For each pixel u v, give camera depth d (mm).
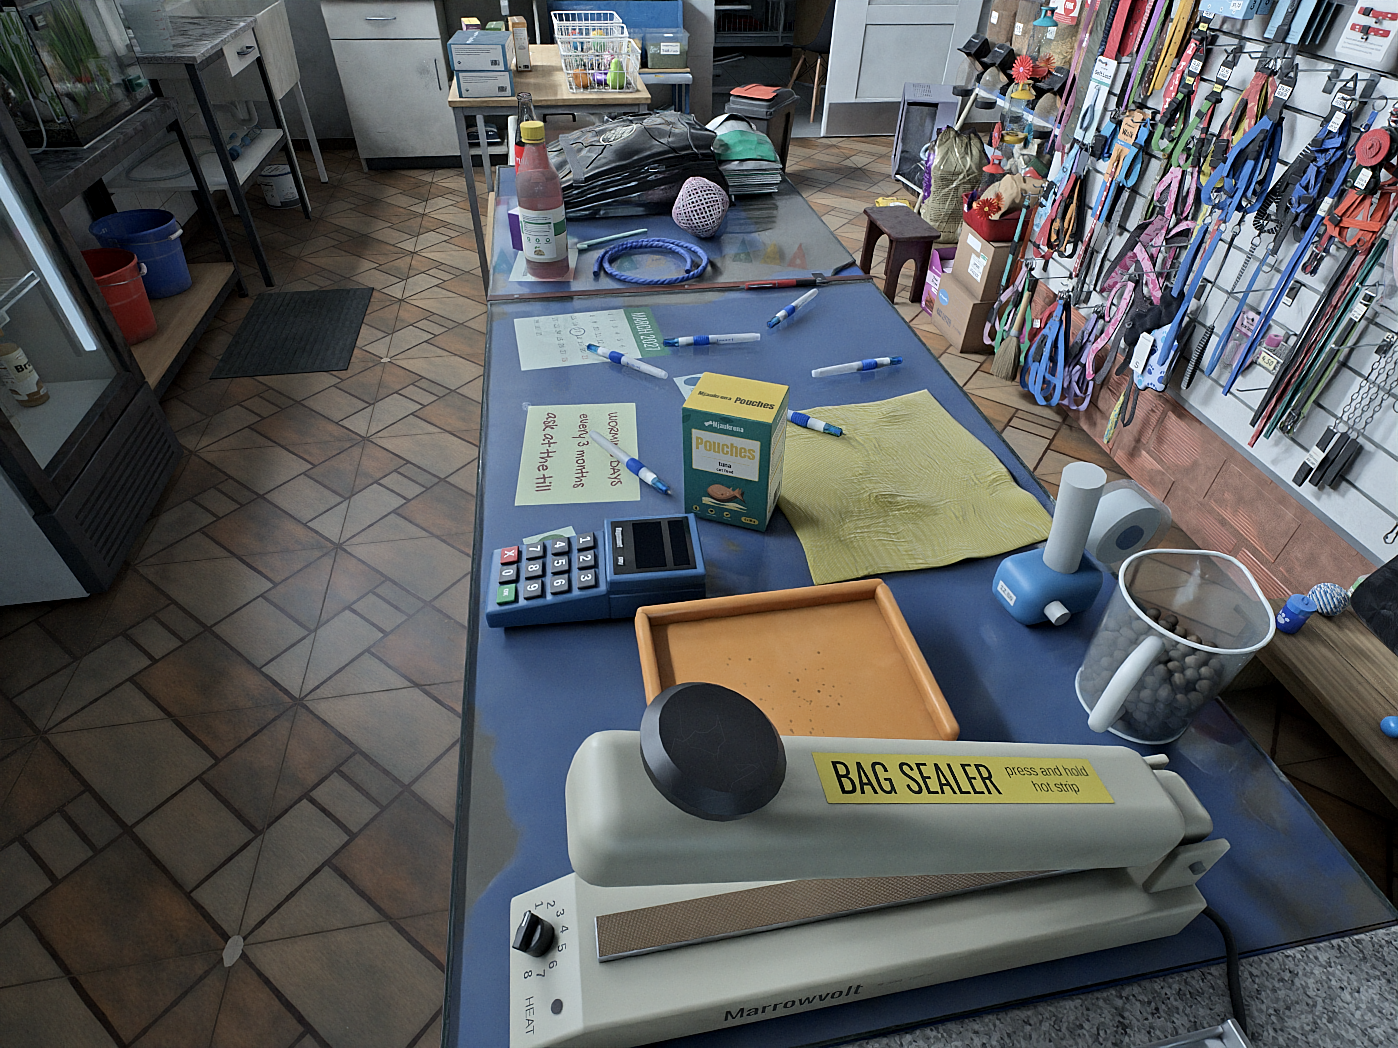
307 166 4498
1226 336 1877
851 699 567
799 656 596
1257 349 1842
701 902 435
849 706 562
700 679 577
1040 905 445
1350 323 1570
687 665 587
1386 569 1416
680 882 329
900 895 441
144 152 3267
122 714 1649
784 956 421
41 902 1354
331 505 2188
